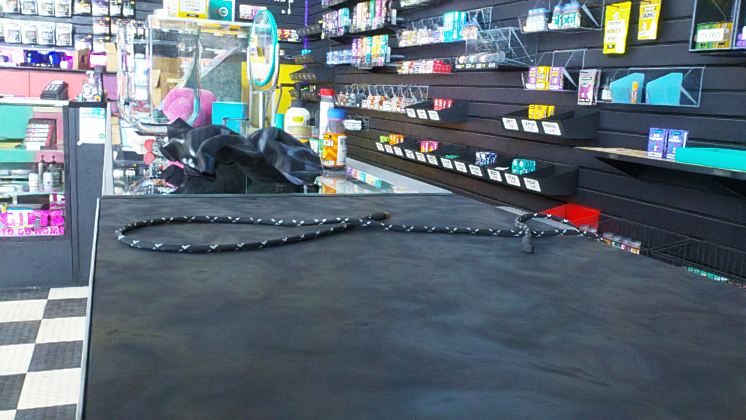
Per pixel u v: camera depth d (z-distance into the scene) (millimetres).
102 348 298
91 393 255
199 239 516
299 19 6287
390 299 389
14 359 2581
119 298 367
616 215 2501
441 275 447
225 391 262
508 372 294
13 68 5136
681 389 285
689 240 2166
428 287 418
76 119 3379
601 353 322
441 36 3462
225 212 630
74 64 5321
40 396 2294
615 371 301
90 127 3407
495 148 3249
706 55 1986
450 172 3692
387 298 391
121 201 660
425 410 255
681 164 1921
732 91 2027
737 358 324
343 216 640
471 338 333
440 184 3797
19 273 3404
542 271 471
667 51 2239
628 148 2415
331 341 320
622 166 2344
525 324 358
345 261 471
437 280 434
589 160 2612
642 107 2348
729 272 2047
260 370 283
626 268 492
